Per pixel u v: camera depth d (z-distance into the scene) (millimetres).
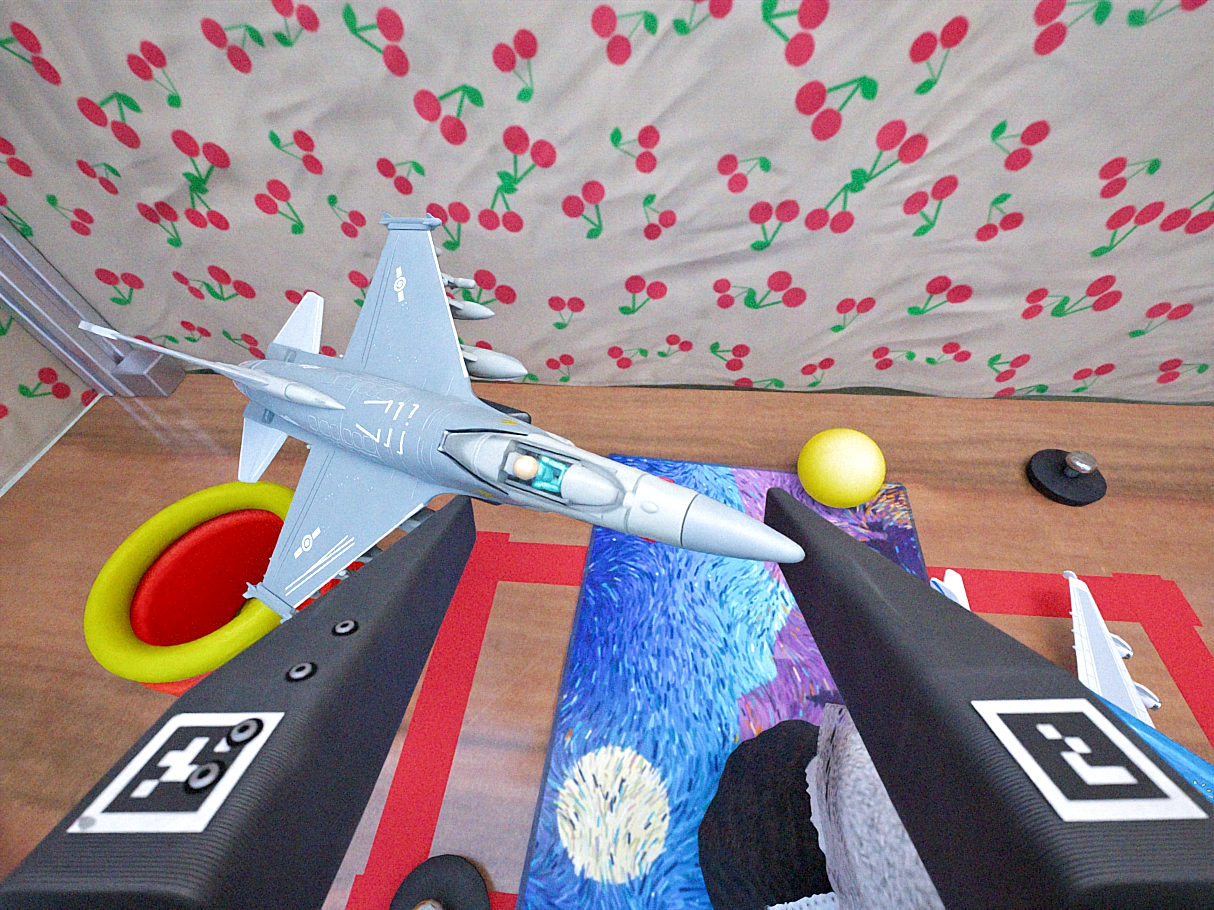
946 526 414
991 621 364
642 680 344
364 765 70
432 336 148
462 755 323
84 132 379
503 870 286
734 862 223
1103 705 57
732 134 347
